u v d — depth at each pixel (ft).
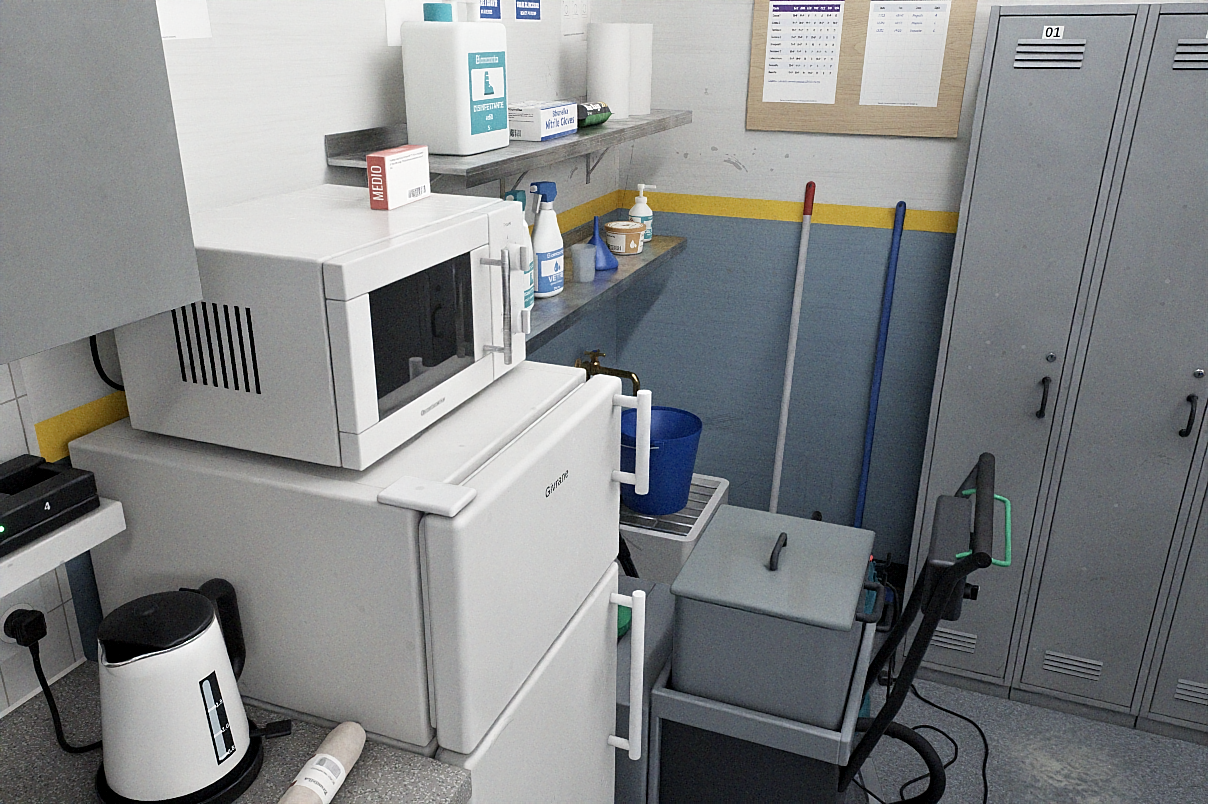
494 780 4.254
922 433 10.059
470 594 3.760
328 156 5.709
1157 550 8.075
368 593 3.872
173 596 3.739
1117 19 6.943
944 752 8.374
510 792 4.451
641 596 5.362
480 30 5.827
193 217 4.283
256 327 3.784
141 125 3.171
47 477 3.957
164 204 3.301
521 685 4.406
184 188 3.372
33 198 2.856
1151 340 7.555
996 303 7.862
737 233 10.043
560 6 8.391
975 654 8.969
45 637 4.351
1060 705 8.877
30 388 4.133
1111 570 8.264
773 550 6.180
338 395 3.753
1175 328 7.469
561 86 8.637
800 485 10.752
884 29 8.877
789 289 10.046
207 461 4.037
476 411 4.589
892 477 10.337
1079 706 8.815
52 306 2.961
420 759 3.961
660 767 6.464
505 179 7.880
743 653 5.941
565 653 4.882
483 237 4.511
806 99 9.317
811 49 9.153
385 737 4.141
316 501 3.804
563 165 8.917
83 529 3.900
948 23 8.682
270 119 5.243
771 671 5.912
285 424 3.902
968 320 7.984
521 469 4.064
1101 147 7.237
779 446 10.054
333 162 5.709
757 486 10.946
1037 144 7.377
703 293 10.397
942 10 8.664
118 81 3.069
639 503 9.822
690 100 9.757
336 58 5.687
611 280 8.059
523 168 6.081
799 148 9.535
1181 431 7.688
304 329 3.703
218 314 3.831
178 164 3.333
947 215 9.258
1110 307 7.578
